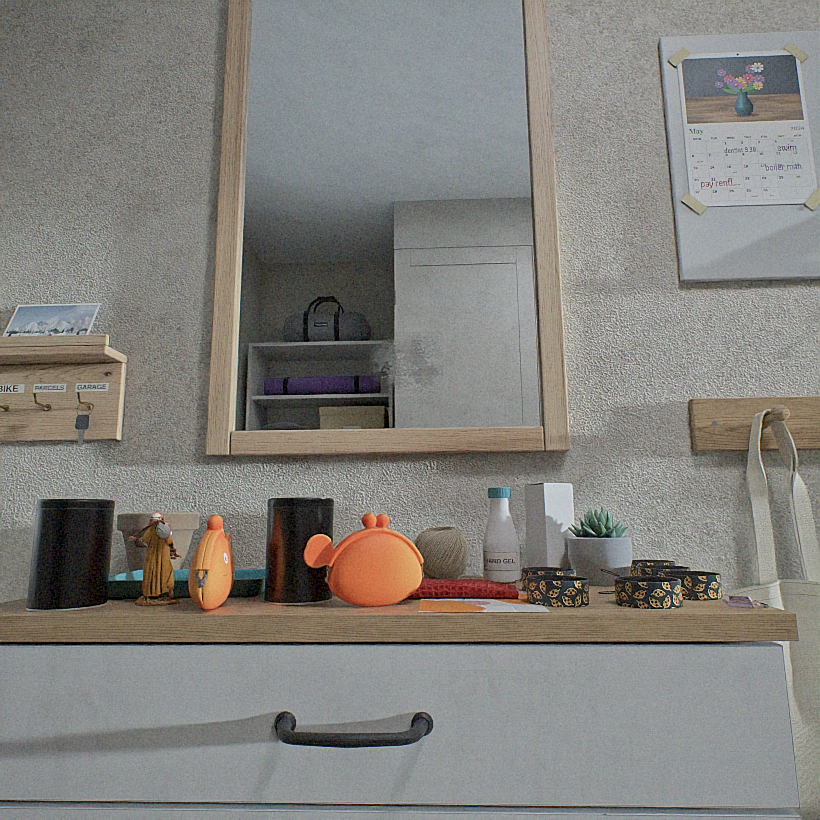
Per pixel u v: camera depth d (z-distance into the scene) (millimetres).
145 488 968
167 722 558
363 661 560
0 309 1033
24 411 982
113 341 1014
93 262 1040
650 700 544
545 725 544
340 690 557
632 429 950
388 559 614
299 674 561
